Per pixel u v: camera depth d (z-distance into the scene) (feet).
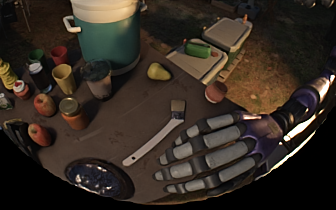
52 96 1.404
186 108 1.490
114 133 1.157
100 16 1.523
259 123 0.635
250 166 0.349
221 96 1.453
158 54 2.369
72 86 1.500
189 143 0.578
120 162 0.865
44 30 7.164
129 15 1.713
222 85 1.552
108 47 1.670
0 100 0.852
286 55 5.953
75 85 1.573
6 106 0.910
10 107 0.958
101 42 1.629
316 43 6.437
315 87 0.846
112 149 0.986
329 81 0.972
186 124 1.300
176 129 1.247
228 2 11.725
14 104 1.058
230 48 4.498
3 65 1.190
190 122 1.320
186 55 4.189
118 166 0.819
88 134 1.087
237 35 5.139
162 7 10.925
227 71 5.048
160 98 1.617
